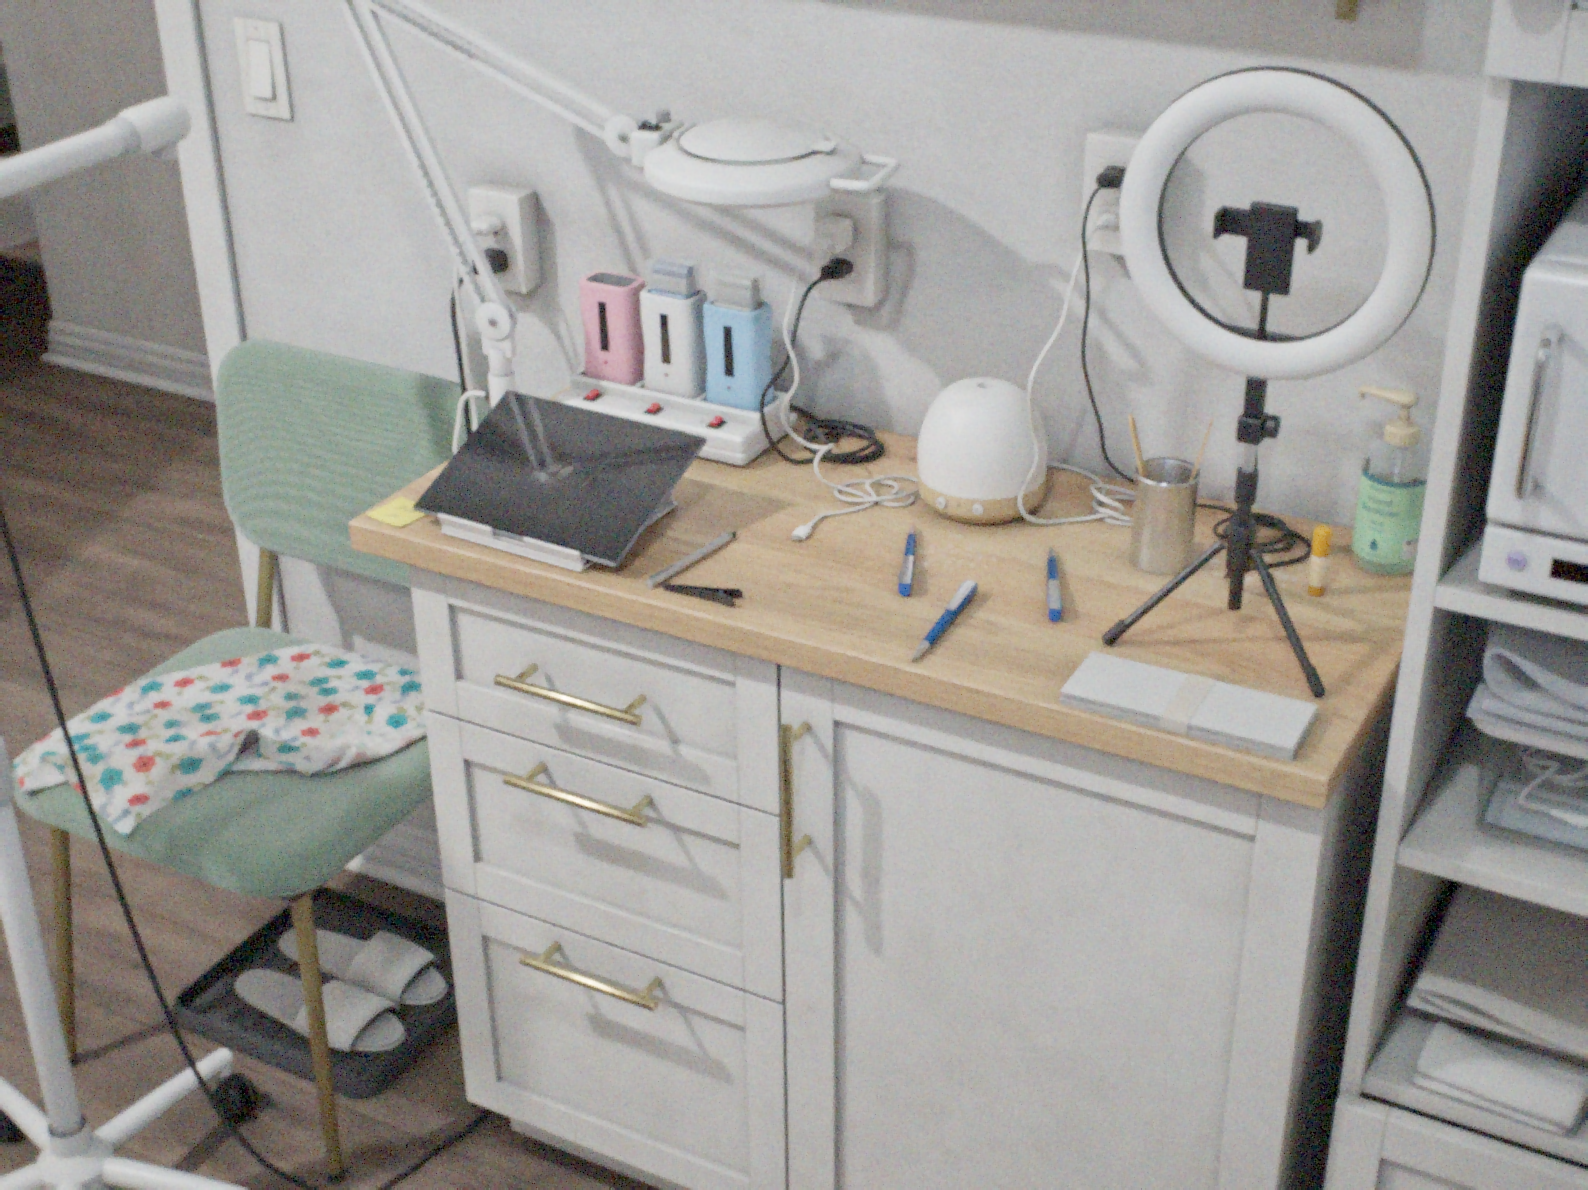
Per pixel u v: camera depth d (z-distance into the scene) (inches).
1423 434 79.51
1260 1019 73.73
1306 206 77.96
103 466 168.42
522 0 90.91
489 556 81.25
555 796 83.85
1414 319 77.79
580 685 83.43
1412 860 70.25
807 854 80.91
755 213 89.76
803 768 79.13
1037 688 72.19
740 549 81.51
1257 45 76.30
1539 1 56.11
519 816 88.46
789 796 77.80
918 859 78.70
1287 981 72.48
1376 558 78.59
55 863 100.71
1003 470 81.45
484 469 83.87
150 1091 104.30
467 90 94.39
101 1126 102.17
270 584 108.82
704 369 89.84
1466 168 74.55
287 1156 100.22
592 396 90.41
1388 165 64.31
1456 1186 74.31
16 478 166.66
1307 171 77.38
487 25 92.36
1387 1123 74.22
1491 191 59.56
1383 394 76.89
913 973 81.30
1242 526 72.24
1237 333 69.55
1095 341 84.53
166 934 115.30
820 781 78.99
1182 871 73.05
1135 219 69.08
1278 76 65.01
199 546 155.95
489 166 95.61
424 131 85.56
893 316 88.61
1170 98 78.73
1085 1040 78.50
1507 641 66.75
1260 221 67.47
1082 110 80.62
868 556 80.86
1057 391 86.33
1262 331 69.05
